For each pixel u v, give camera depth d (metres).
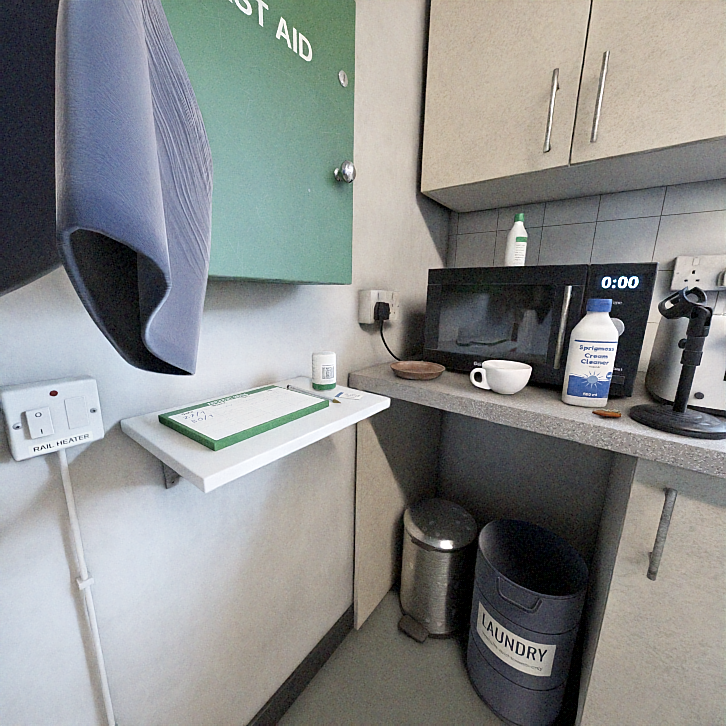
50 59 0.180
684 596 0.557
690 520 0.537
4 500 0.399
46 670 0.457
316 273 0.553
